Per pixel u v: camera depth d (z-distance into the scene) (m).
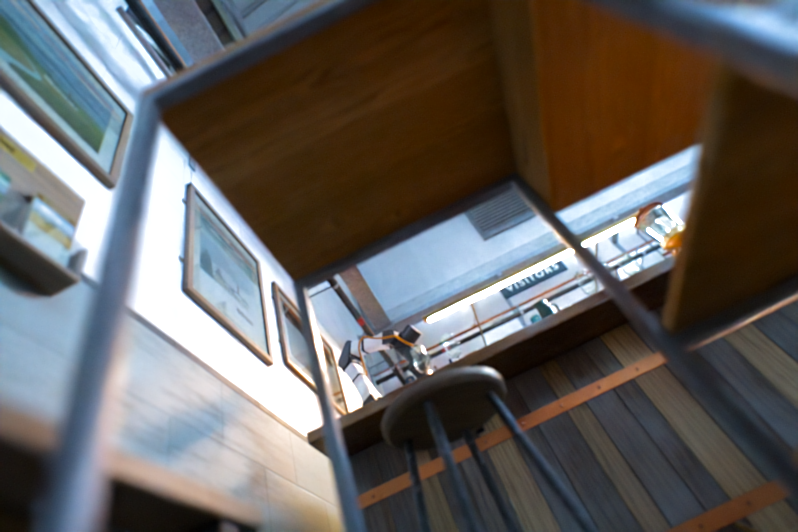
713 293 0.633
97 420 0.304
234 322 1.732
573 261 4.407
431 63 0.796
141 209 0.491
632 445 1.352
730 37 0.334
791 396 1.303
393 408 0.990
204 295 1.598
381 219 0.995
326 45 0.722
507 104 0.881
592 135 0.823
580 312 1.455
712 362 1.427
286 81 0.739
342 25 0.710
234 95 0.729
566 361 1.579
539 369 1.594
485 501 1.382
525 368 1.590
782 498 1.165
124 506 0.455
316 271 1.028
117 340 0.359
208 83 0.683
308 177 0.869
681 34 0.375
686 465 1.278
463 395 1.020
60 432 0.295
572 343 1.576
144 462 0.457
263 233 0.922
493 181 1.023
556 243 4.175
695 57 0.779
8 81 1.105
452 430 1.127
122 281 0.400
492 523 1.339
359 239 1.013
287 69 0.728
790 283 0.672
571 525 1.274
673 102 0.831
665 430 1.350
